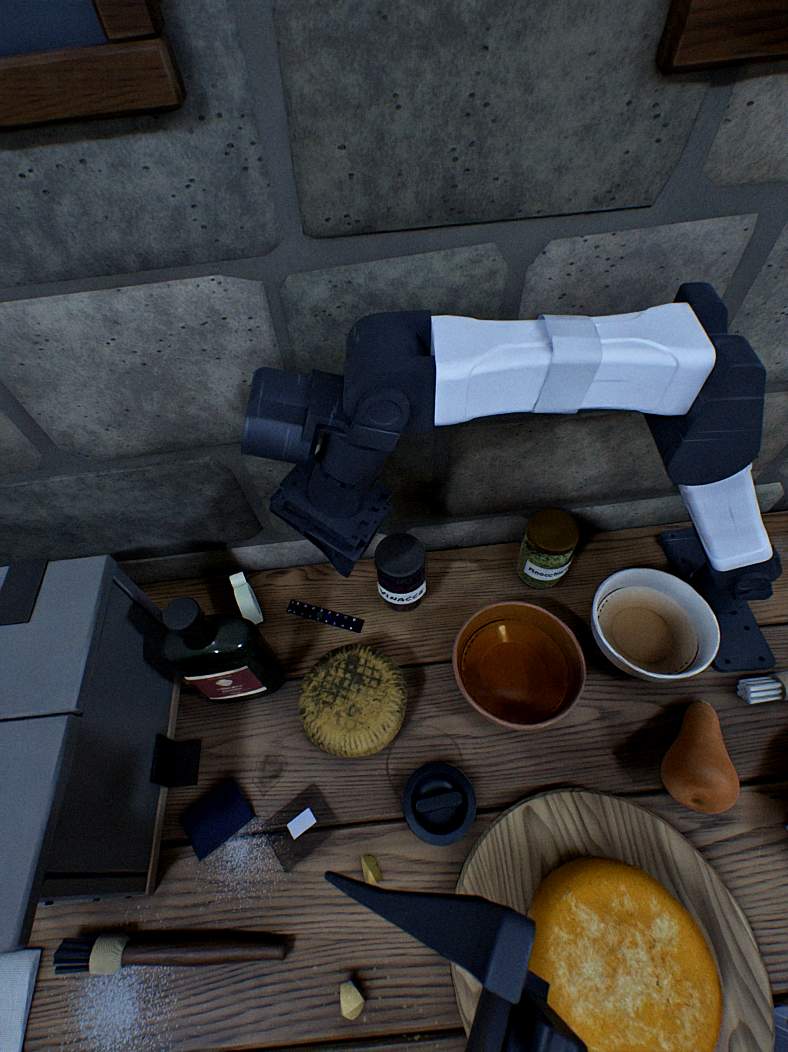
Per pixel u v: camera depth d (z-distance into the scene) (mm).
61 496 590
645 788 567
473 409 370
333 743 563
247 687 607
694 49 297
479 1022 203
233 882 546
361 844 556
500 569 730
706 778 510
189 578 767
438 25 289
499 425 559
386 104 317
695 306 354
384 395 343
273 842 564
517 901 499
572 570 720
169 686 637
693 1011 400
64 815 422
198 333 435
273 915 527
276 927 522
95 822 460
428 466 609
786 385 552
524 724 555
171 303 411
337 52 295
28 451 532
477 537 742
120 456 547
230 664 544
